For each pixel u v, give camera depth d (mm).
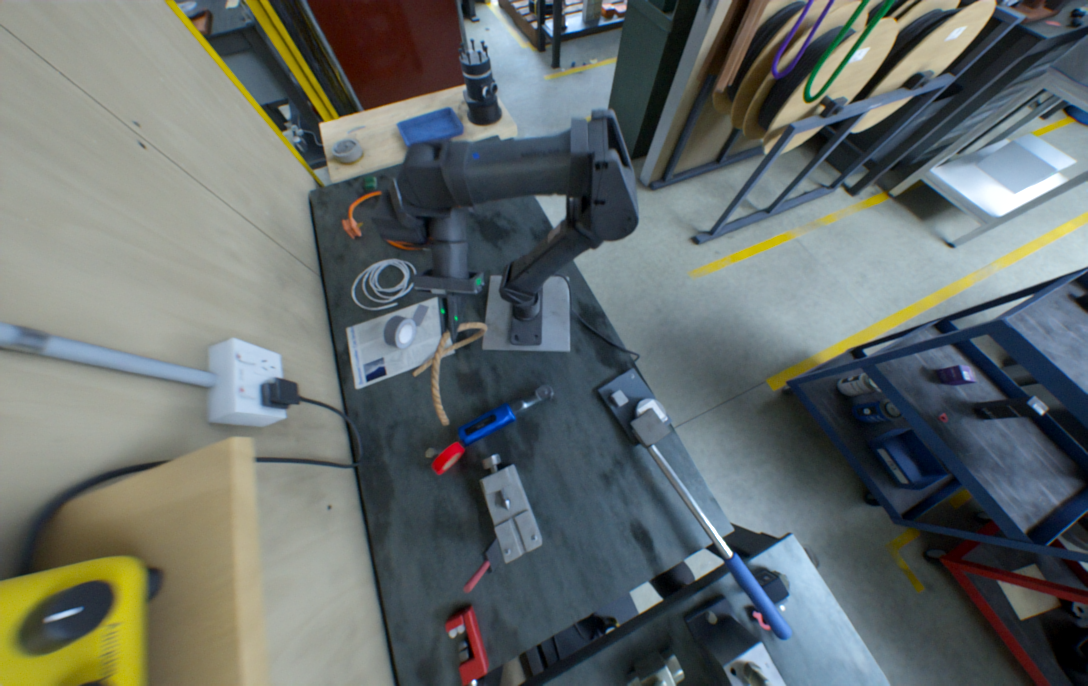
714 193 2060
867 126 1556
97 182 326
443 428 587
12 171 258
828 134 2037
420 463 562
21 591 130
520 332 646
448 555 503
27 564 180
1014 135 2309
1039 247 1858
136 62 441
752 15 1050
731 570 451
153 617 178
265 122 783
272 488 390
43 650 124
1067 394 664
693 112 1634
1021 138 1670
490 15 3144
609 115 300
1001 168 1737
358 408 604
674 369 1559
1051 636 1008
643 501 533
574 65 2708
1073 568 1078
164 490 206
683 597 483
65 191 293
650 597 1182
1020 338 701
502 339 650
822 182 2098
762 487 1334
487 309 680
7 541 186
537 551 505
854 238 1894
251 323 469
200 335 378
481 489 543
